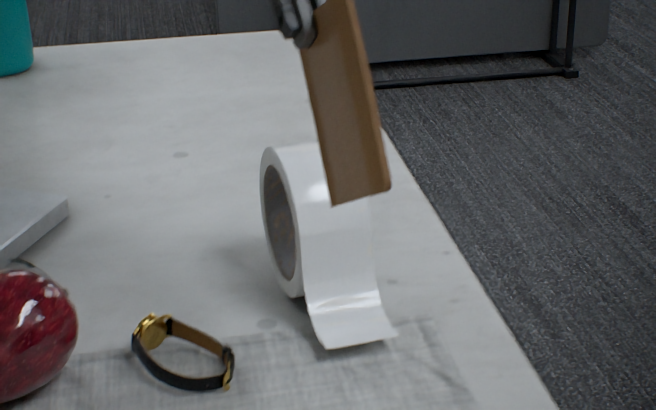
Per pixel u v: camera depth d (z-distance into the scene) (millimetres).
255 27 3307
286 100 1114
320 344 700
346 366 677
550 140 2896
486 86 3290
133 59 1248
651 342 2010
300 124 1053
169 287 773
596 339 2023
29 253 825
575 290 2186
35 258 817
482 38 3438
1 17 1170
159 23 3985
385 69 3455
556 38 3448
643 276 2231
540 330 2056
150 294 765
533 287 2201
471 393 650
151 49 1281
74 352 700
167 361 687
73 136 1038
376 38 3381
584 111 3083
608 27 3497
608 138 2899
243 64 1223
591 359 1965
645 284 2201
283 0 570
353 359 684
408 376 666
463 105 3148
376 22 3364
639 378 1908
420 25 3390
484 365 677
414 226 851
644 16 3924
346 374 669
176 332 702
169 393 656
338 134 567
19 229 821
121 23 3997
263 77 1181
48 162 982
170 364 684
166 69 1213
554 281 2221
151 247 829
